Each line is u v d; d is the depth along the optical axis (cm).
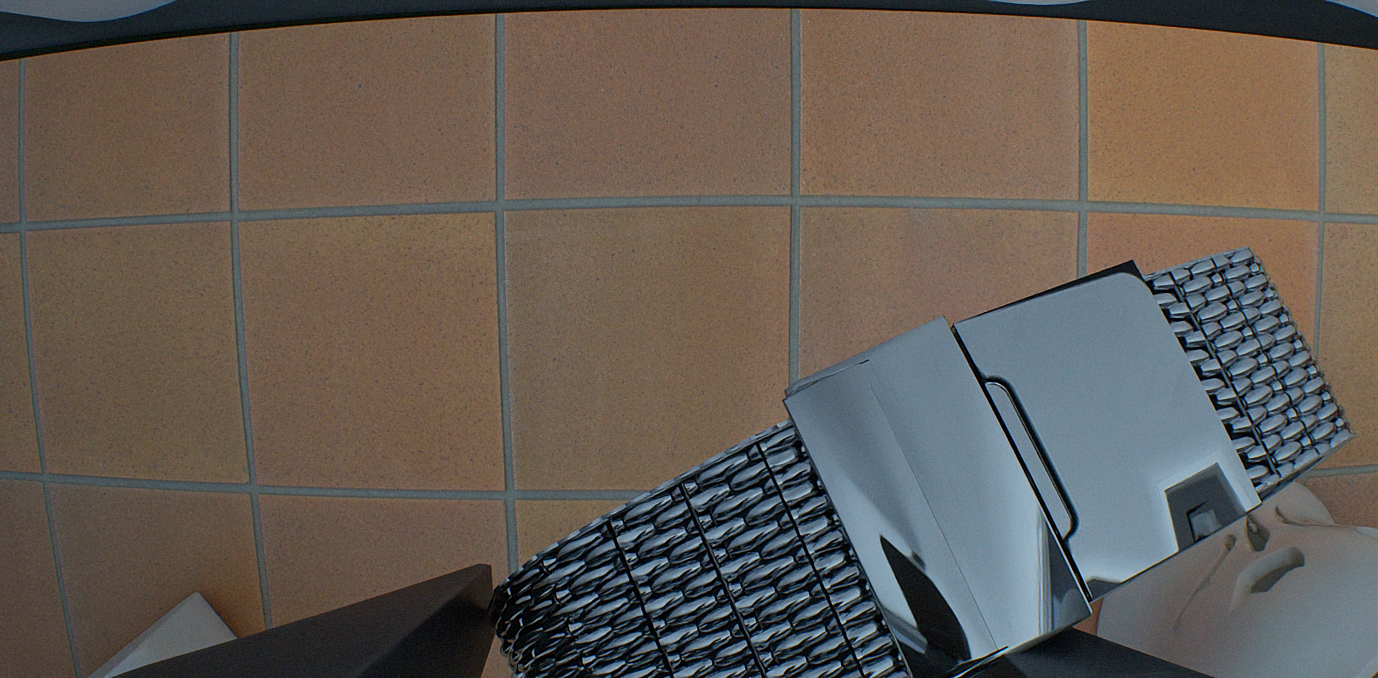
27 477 35.1
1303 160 33.6
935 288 34.2
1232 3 84.3
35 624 35.9
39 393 34.6
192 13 92.8
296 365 34.5
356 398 34.6
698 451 34.9
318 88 33.3
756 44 33.1
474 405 34.7
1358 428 34.8
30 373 34.5
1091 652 10.5
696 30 33.1
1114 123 33.4
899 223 33.9
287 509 35.1
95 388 34.6
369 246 34.0
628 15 33.0
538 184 33.7
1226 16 92.5
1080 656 10.4
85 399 34.7
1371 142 33.4
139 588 35.6
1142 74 33.2
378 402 34.6
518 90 33.3
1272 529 30.8
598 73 33.3
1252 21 93.8
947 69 33.2
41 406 34.7
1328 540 26.9
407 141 33.5
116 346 34.4
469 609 13.1
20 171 33.6
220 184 33.7
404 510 35.1
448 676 12.4
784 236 33.9
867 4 101.9
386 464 34.9
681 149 33.6
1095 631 35.8
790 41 33.1
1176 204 33.8
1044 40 33.1
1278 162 33.6
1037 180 33.7
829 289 34.2
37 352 34.4
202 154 33.5
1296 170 33.6
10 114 33.3
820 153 33.6
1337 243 33.9
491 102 33.4
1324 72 33.1
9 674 36.2
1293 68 33.1
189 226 33.9
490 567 14.0
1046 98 33.3
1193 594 30.9
